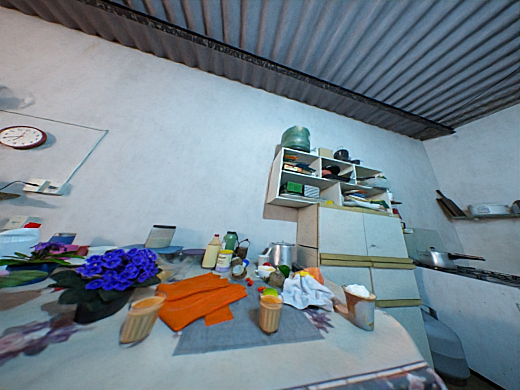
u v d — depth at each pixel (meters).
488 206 1.478
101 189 0.956
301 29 1.161
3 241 0.488
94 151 1.025
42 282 0.454
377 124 2.144
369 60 1.338
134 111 1.214
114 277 0.330
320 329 0.356
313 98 1.788
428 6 0.974
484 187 1.654
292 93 1.752
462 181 1.830
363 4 1.010
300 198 1.000
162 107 1.299
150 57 1.469
